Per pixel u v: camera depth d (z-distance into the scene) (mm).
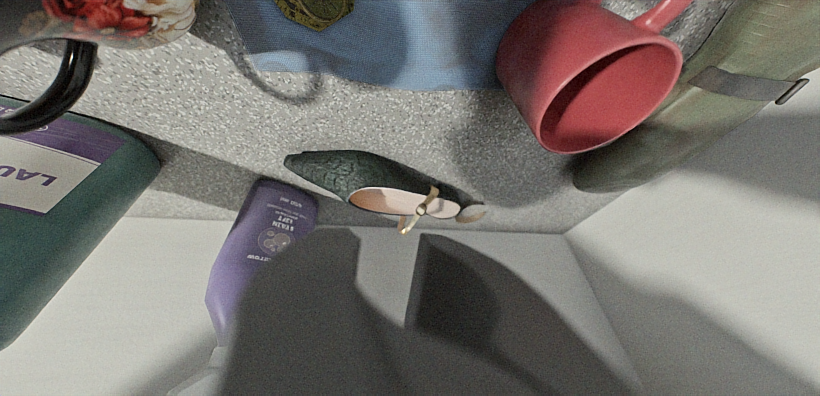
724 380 286
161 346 280
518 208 425
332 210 387
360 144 280
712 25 203
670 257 344
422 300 100
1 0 78
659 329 351
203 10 170
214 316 222
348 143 277
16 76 196
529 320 53
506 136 286
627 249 401
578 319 412
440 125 266
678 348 329
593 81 193
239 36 184
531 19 170
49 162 194
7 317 162
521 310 56
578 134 186
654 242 364
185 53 191
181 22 136
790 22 159
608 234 434
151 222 366
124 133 238
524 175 350
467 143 291
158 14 123
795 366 240
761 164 270
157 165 271
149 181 265
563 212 448
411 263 413
